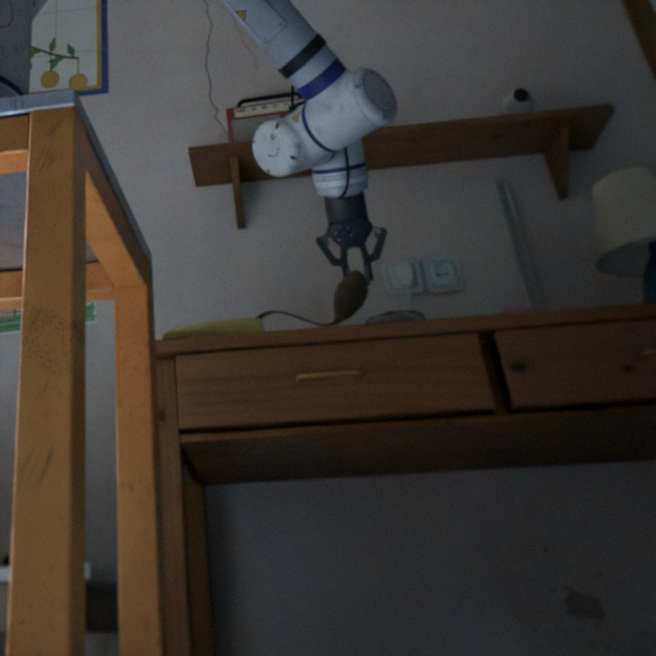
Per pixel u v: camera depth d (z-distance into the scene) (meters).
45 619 0.481
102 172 0.745
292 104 1.484
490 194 1.944
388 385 1.283
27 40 0.929
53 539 0.502
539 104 2.044
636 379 1.234
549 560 1.559
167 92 2.228
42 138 0.651
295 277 1.913
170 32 2.330
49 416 0.540
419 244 1.908
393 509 1.641
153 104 2.215
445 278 1.857
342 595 1.580
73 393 0.548
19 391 0.552
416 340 1.311
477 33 2.175
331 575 1.600
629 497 1.591
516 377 1.261
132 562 0.767
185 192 2.067
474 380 1.268
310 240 1.953
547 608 1.521
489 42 2.156
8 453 1.809
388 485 1.664
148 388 0.845
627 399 1.224
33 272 0.594
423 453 1.462
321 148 1.434
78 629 0.492
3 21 0.894
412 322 1.330
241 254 1.962
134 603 0.749
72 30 2.383
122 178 2.115
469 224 1.915
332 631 1.553
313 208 1.994
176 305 1.922
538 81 2.076
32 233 0.610
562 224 1.882
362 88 1.356
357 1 2.287
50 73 2.317
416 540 1.608
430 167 2.002
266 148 1.480
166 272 1.967
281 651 1.549
